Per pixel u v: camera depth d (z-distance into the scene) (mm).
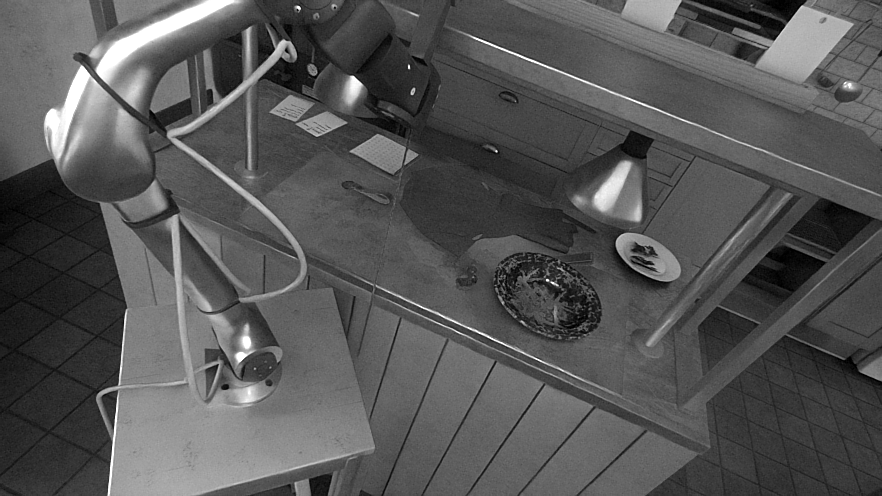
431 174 1267
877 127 2443
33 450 1381
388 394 1102
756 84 765
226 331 636
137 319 783
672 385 944
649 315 1080
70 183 383
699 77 779
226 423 700
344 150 1249
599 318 955
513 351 903
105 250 1933
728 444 2023
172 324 792
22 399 1469
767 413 2208
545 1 794
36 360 1561
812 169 601
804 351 2609
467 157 2620
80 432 1442
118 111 374
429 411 1087
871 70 2323
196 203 973
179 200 967
